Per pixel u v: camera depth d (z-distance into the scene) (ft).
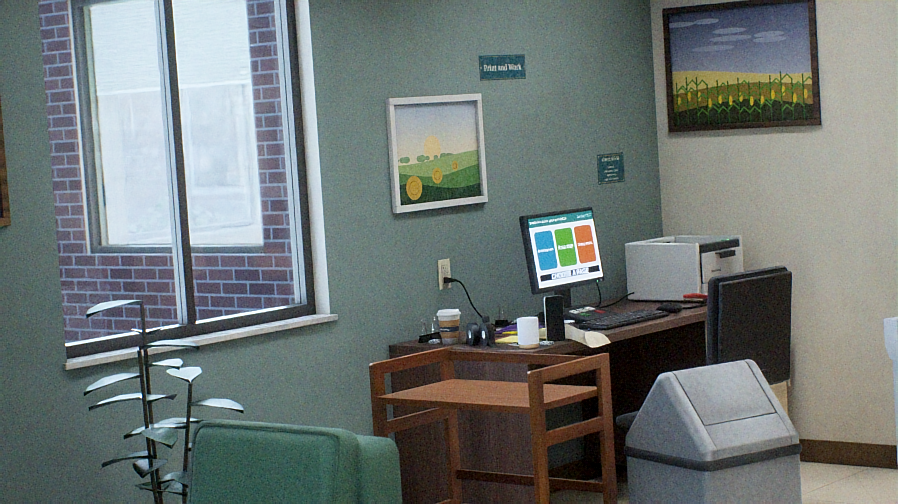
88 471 19.296
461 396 17.570
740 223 26.723
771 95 26.166
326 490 14.971
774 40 26.049
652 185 27.375
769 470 16.845
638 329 23.110
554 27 25.522
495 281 24.517
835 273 25.832
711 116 26.824
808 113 25.823
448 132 23.736
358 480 15.110
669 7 27.125
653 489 17.132
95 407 18.407
